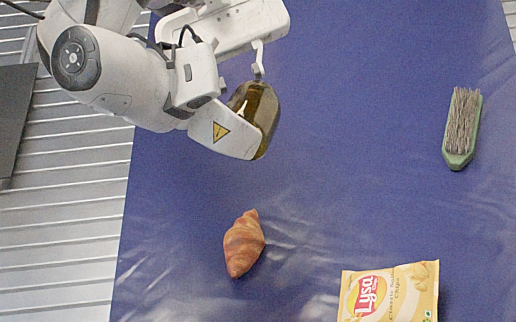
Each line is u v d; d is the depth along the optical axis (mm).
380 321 1477
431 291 1498
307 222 1666
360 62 1951
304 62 1962
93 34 1201
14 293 1601
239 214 1689
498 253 1593
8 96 1906
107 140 1842
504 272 1566
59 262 1643
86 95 1206
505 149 1757
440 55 1950
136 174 1773
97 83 1200
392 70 1928
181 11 1506
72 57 1203
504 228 1629
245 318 1536
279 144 1803
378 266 1591
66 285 1615
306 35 2023
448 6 2060
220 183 1744
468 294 1540
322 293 1560
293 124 1838
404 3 2077
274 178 1744
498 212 1654
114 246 1658
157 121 1305
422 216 1659
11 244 1676
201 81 1301
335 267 1595
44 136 1863
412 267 1517
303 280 1581
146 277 1606
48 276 1622
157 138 1836
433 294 1497
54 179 1779
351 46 1988
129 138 1842
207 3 1504
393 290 1494
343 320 1509
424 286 1497
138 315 1553
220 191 1730
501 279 1556
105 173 1781
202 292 1577
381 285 1510
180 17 1505
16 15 2146
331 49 1986
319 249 1623
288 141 1807
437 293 1497
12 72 1957
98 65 1195
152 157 1801
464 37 1985
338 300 1548
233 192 1726
